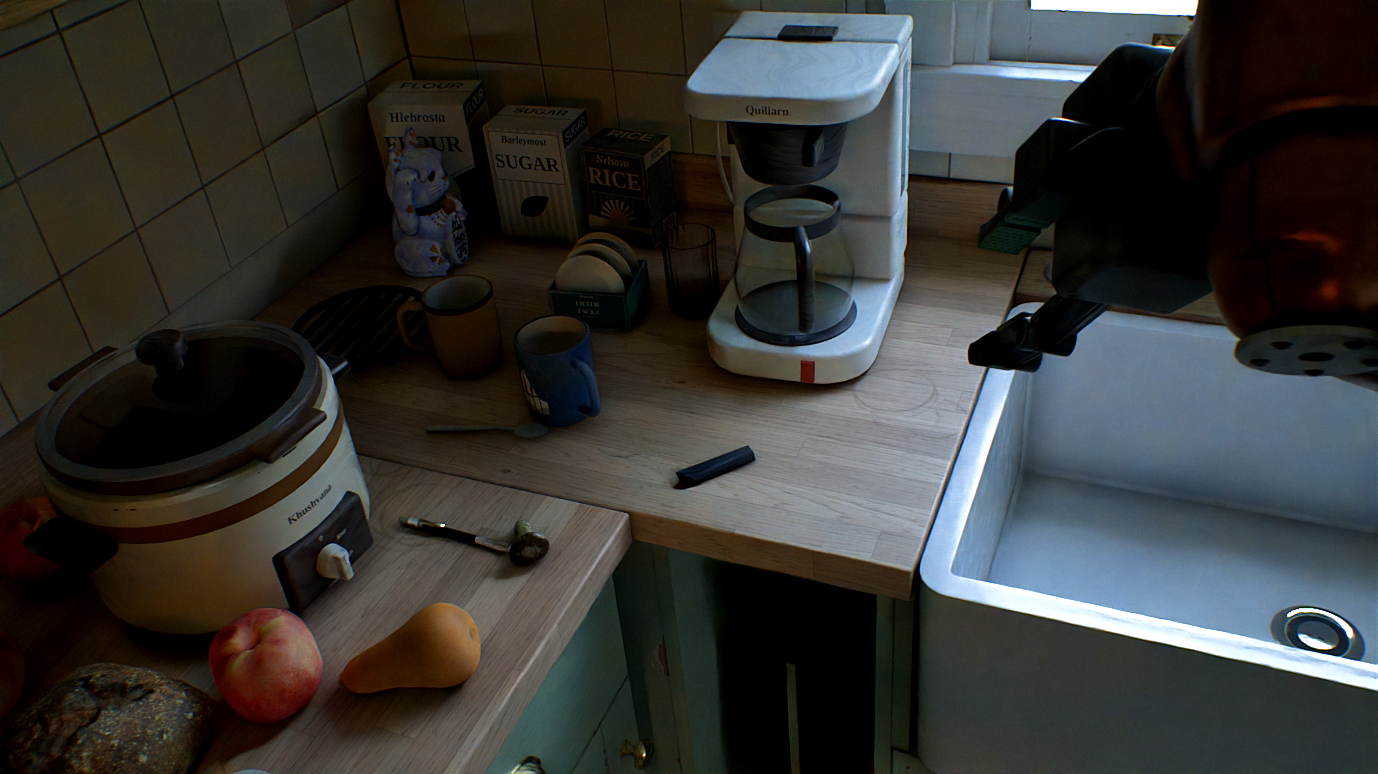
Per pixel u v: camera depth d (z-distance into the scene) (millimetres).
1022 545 1418
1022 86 1388
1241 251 366
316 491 1038
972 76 1405
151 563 985
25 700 1022
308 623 1071
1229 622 1294
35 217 1212
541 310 1486
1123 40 1380
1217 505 1446
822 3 1453
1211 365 1356
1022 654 1053
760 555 1124
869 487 1160
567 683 1128
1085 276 488
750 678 1558
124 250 1321
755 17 1317
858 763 1759
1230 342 1332
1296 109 355
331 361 1162
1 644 986
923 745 1192
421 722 967
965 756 1163
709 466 1188
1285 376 1329
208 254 1436
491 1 1632
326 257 1648
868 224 1351
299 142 1553
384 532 1164
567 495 1188
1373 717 944
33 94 1187
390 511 1190
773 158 1182
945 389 1281
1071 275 495
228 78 1422
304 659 951
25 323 1220
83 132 1247
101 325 1308
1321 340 354
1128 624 1003
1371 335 348
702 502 1162
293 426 991
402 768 931
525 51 1656
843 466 1189
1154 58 479
